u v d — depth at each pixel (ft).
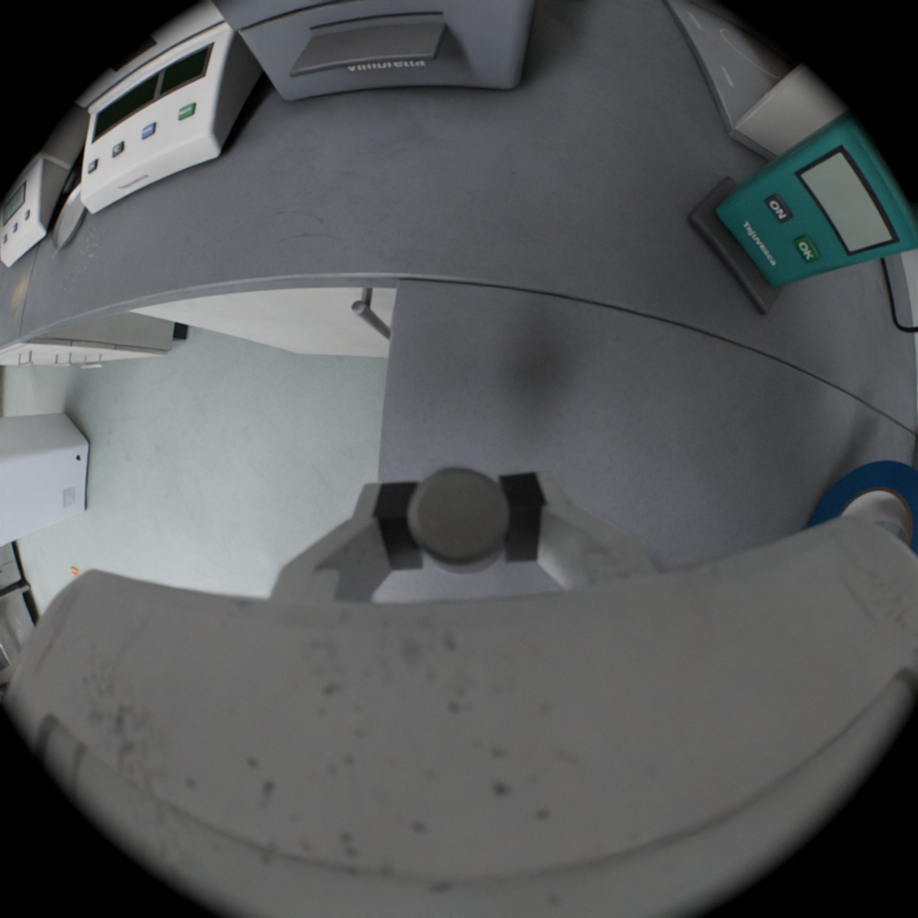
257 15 0.187
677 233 0.576
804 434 0.634
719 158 0.530
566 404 0.634
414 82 0.487
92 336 1.916
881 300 0.549
